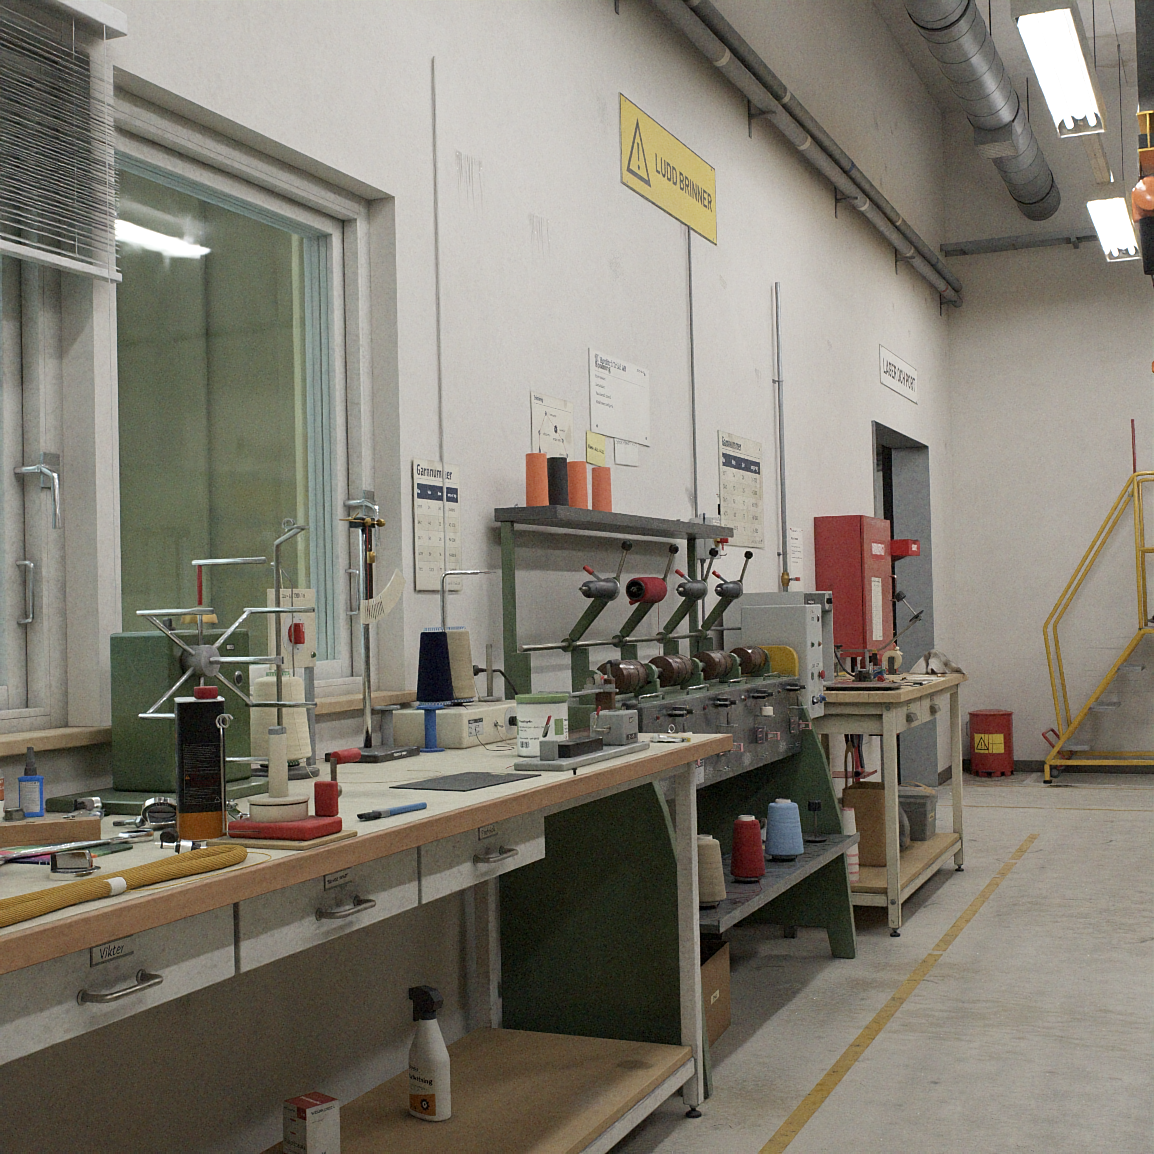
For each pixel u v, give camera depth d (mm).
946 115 10835
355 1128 3079
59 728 2626
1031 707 10570
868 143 8562
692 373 5594
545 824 3908
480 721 3473
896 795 5505
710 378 5827
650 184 5265
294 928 2090
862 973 4963
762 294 6513
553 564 4435
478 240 4052
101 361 2682
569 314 4597
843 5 8095
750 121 6405
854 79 8284
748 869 4291
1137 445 10312
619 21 5054
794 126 6678
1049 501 10535
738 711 4584
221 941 1940
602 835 3845
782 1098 3728
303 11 3308
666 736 3486
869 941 5427
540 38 4461
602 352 4816
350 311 3628
